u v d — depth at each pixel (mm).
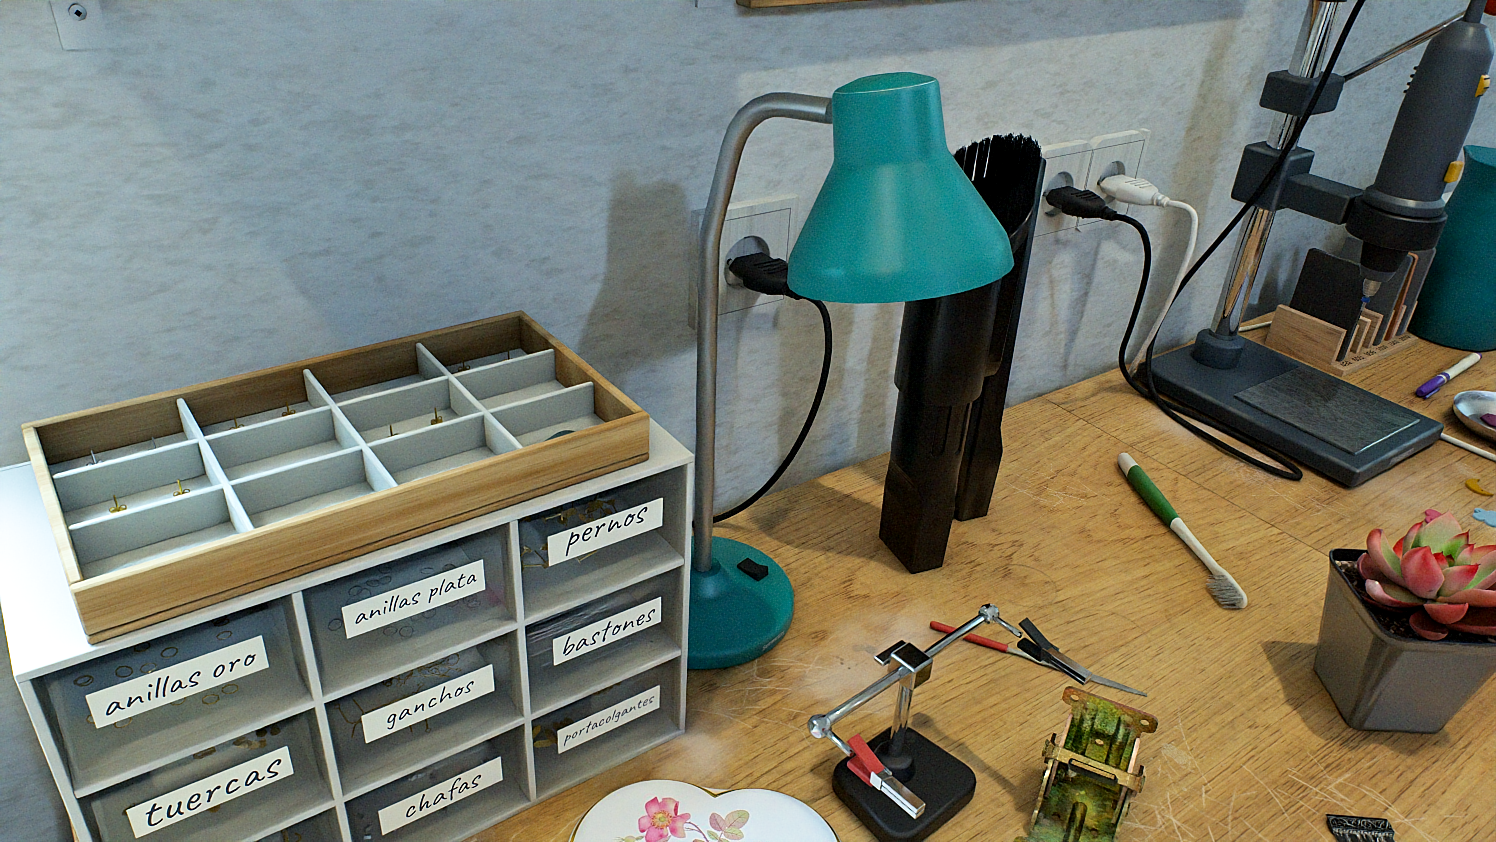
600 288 694
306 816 484
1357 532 837
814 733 511
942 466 719
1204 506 856
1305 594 766
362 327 610
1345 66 1116
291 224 562
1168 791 605
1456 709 638
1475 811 604
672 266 720
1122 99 923
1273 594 764
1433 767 631
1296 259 1245
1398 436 927
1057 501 851
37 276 504
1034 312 987
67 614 405
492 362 585
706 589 692
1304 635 727
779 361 820
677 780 540
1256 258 974
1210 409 972
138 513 426
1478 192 1086
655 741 611
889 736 610
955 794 577
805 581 748
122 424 490
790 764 607
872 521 814
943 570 767
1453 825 595
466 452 507
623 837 505
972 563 776
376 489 471
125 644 396
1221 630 727
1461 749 645
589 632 538
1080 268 999
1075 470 892
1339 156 1195
